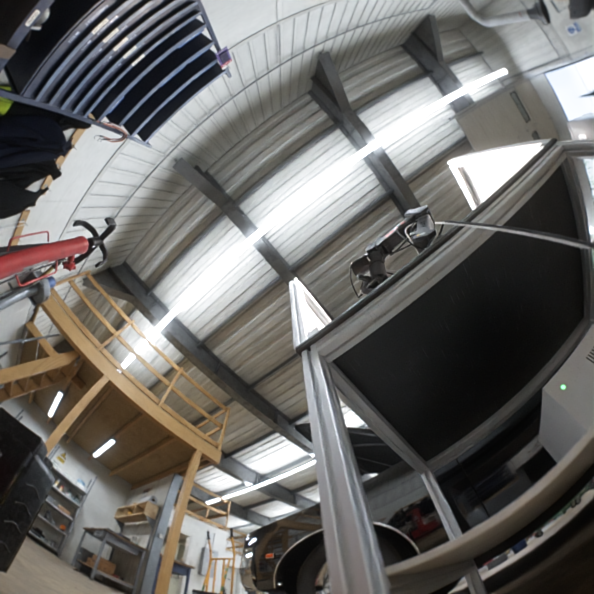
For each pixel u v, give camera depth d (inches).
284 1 44.09
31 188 44.46
